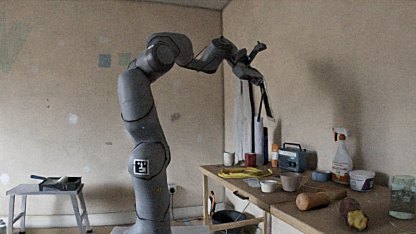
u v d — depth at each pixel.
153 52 0.727
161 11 2.564
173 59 0.771
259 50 1.056
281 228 1.656
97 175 2.262
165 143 0.787
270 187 0.961
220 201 2.673
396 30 0.870
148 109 0.720
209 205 2.356
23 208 1.845
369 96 1.021
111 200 2.290
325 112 1.299
